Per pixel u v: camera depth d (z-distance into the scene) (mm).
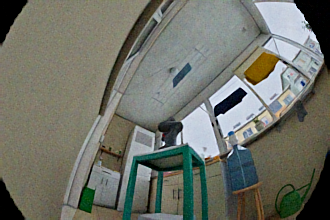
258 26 963
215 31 1374
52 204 95
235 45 1466
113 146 2485
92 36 119
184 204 336
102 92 424
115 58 329
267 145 652
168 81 2266
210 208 561
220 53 1668
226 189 613
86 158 1080
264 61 734
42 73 59
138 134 2673
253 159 736
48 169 110
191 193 365
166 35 1569
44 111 86
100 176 1556
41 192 64
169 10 1042
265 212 260
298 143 307
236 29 1221
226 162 852
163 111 2920
